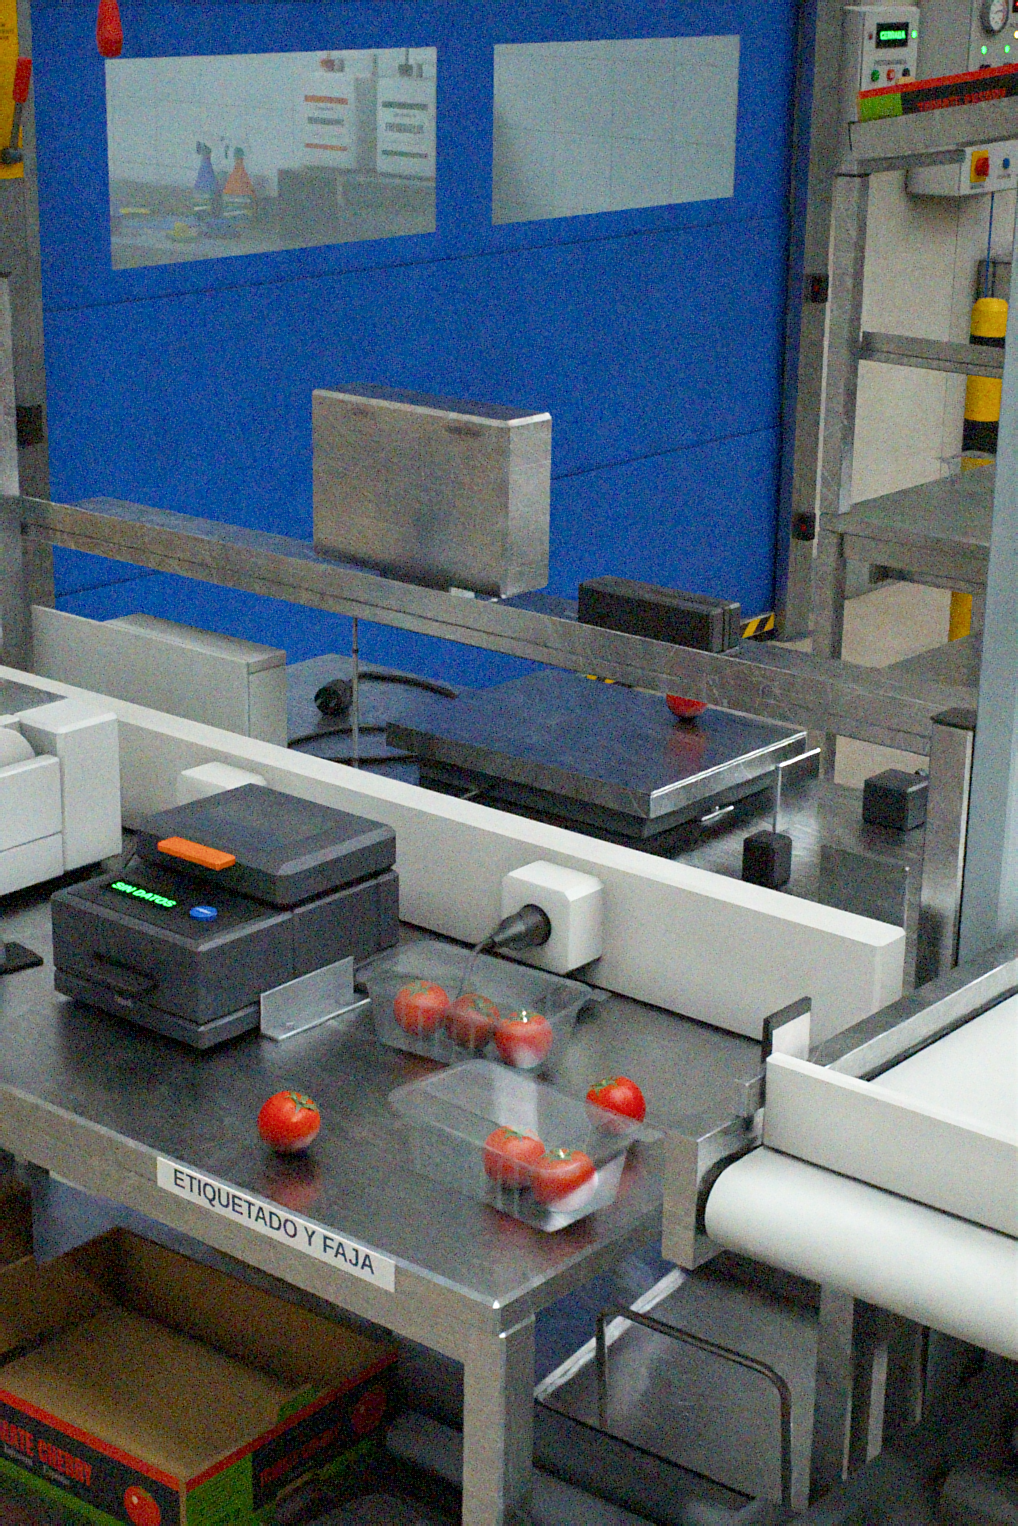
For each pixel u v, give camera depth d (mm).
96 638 2952
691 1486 2516
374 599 2648
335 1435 2516
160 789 2758
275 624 5187
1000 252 7271
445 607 2587
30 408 4474
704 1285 3114
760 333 6308
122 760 2788
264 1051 2272
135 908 2305
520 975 2445
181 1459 2537
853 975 2220
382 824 2398
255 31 4820
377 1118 2150
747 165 6128
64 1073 2222
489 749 2888
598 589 2527
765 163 6183
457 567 2607
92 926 2311
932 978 2259
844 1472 2365
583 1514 2393
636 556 6095
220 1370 2693
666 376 6046
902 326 6949
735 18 5966
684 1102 2188
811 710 2329
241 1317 2702
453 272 5386
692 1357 2982
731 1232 1837
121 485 4795
